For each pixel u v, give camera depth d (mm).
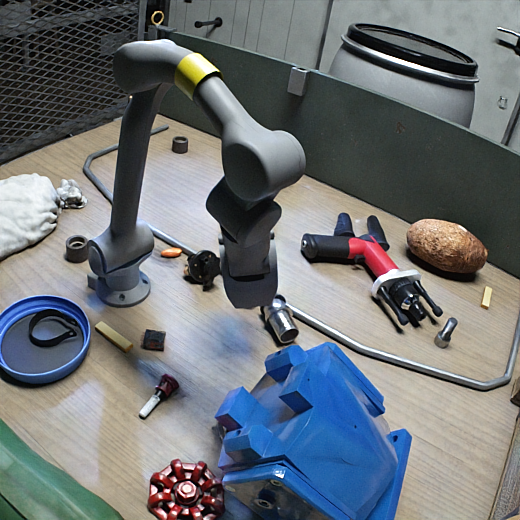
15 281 833
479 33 1833
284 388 486
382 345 853
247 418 551
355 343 828
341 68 1275
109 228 762
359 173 1235
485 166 1023
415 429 710
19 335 731
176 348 778
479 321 945
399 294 915
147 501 546
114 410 662
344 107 1167
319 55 2359
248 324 848
